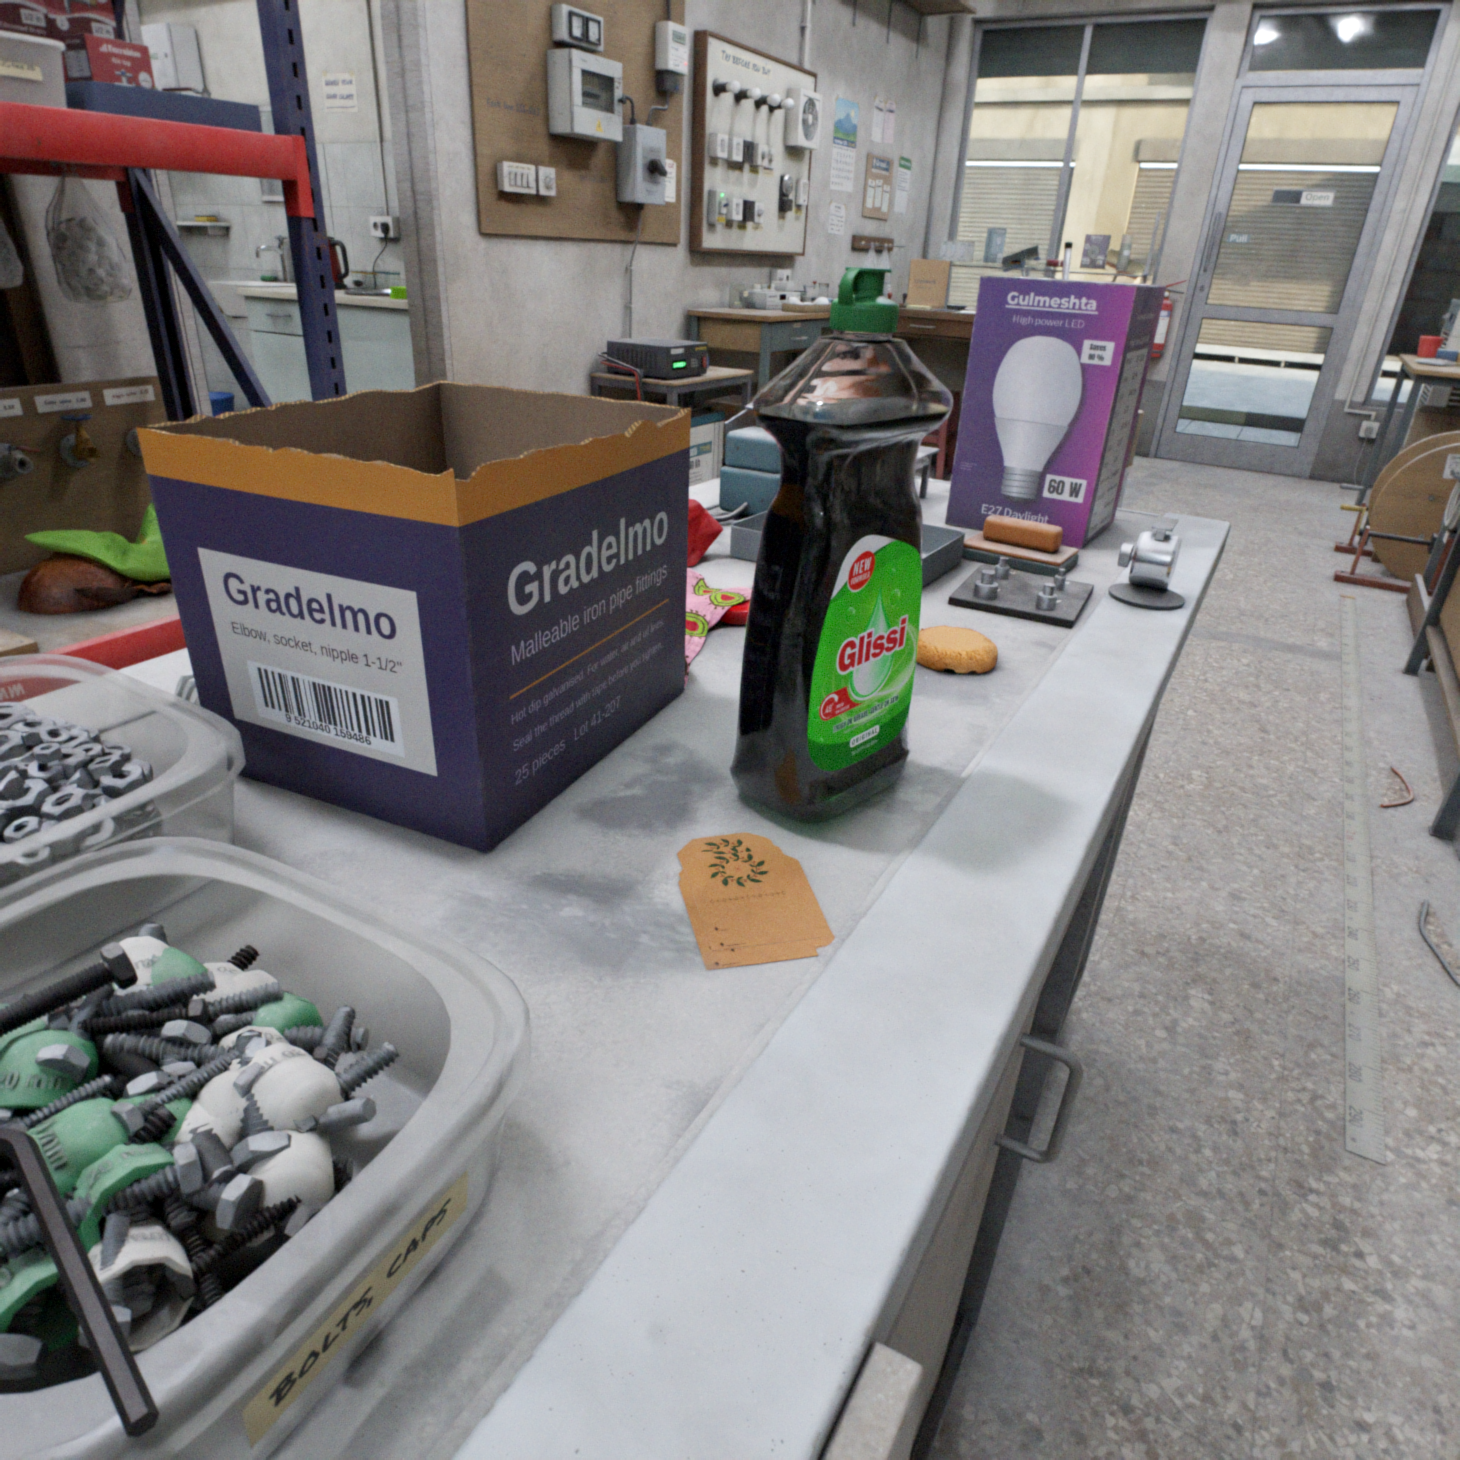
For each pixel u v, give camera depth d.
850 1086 0.345
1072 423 0.998
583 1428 0.240
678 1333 0.263
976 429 1.054
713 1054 0.364
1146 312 0.988
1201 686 2.782
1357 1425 0.991
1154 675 0.710
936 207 6.276
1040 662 0.739
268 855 0.467
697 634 0.751
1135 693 0.678
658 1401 0.247
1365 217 5.214
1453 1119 1.368
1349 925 1.773
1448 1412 1.005
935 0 5.143
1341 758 2.401
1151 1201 1.229
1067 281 0.951
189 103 1.569
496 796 0.473
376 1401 0.249
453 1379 0.255
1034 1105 0.822
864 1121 0.331
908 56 5.454
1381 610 3.515
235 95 4.556
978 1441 0.966
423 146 2.863
